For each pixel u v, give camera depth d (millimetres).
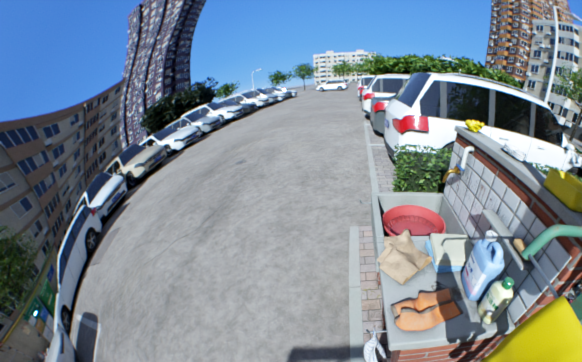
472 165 959
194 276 1788
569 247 487
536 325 163
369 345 875
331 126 5983
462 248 909
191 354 1275
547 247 565
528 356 167
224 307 1595
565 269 507
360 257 2068
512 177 697
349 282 1859
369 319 1636
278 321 1565
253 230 2294
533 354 162
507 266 779
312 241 2193
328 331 1547
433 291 837
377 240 1023
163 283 1686
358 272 1939
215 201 2785
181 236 2210
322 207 2634
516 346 183
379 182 3164
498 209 804
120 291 1505
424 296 770
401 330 721
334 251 2107
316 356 1412
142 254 1957
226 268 1886
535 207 606
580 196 429
